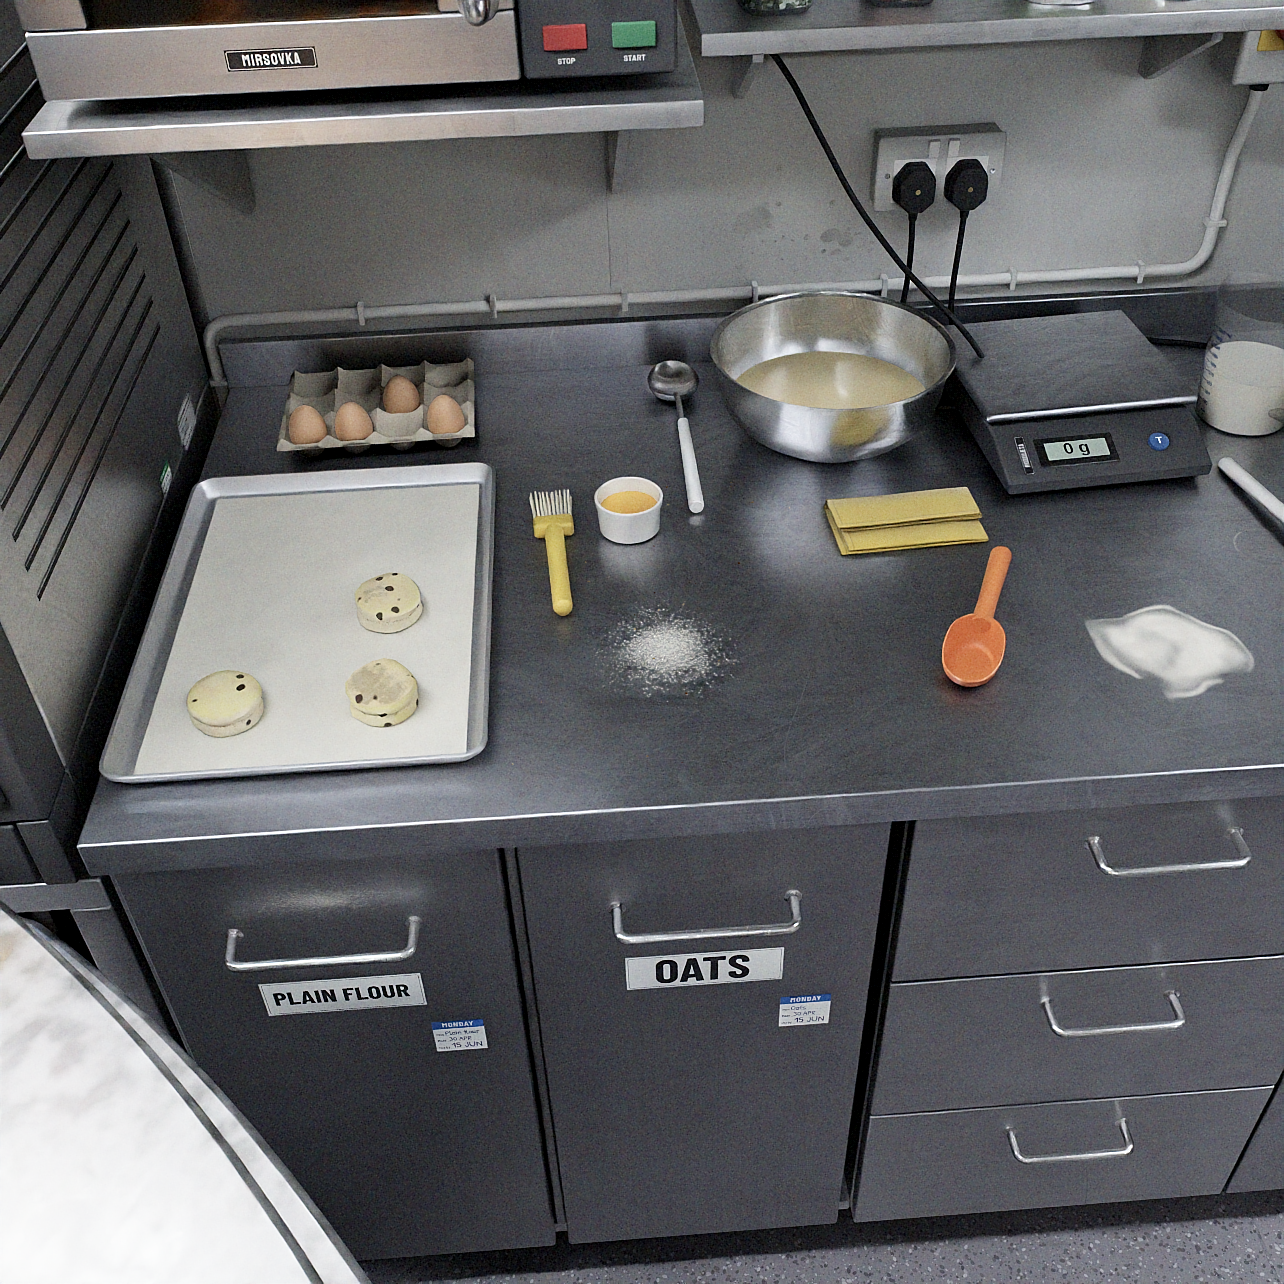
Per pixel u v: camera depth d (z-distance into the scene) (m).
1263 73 1.463
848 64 1.493
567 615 1.312
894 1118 1.485
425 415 1.546
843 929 1.258
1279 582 1.324
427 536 1.414
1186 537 1.383
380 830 1.113
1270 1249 1.724
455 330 1.639
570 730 1.190
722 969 1.285
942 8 1.313
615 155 1.322
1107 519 1.411
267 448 1.557
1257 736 1.163
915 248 1.640
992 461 1.462
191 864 1.124
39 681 1.101
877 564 1.362
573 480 1.491
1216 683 1.215
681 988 1.301
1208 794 1.154
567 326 1.643
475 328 1.642
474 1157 1.478
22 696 1.067
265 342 1.630
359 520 1.439
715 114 1.519
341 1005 1.281
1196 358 1.663
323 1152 1.450
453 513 1.444
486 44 1.051
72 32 1.027
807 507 1.441
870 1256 1.730
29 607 1.090
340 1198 1.516
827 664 1.248
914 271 1.659
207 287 1.611
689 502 1.431
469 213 1.574
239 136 1.069
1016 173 1.587
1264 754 1.147
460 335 1.640
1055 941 1.293
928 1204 1.620
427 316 1.654
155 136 1.065
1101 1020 1.387
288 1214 0.881
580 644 1.278
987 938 1.282
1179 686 1.214
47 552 1.133
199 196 1.539
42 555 1.122
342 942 1.220
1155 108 1.548
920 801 1.135
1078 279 1.666
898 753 1.158
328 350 1.641
